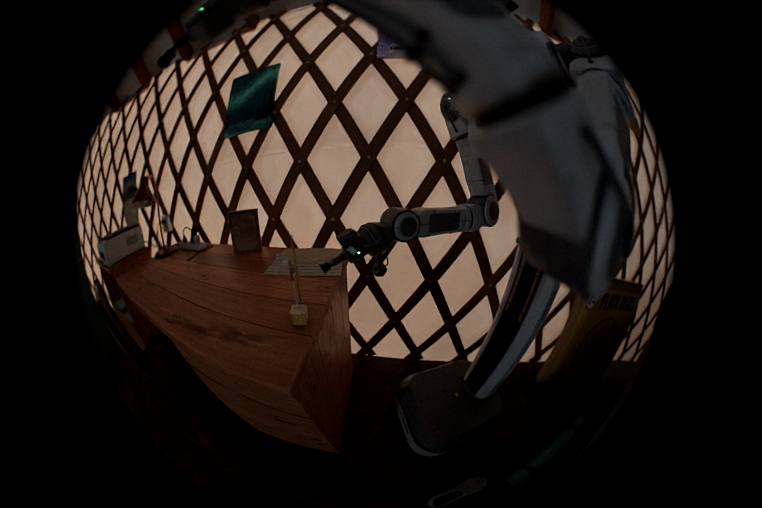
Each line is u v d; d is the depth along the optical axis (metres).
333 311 0.527
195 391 0.496
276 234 0.867
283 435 0.402
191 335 0.224
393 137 0.695
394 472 0.357
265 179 0.778
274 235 0.868
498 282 0.755
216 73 0.507
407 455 0.443
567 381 0.509
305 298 0.416
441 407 0.513
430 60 0.064
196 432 0.251
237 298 0.377
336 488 0.258
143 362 0.148
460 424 0.420
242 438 0.380
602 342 0.394
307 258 0.640
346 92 0.611
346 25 0.464
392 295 0.921
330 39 0.503
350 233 0.339
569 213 0.055
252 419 0.371
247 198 0.804
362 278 0.869
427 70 0.065
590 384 0.353
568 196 0.050
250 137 0.707
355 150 0.727
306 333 0.308
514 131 0.053
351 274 0.910
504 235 0.720
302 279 0.501
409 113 0.626
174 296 0.313
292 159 0.750
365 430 0.586
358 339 1.019
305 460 0.381
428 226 0.395
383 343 1.040
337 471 0.352
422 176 0.727
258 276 0.495
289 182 0.750
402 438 0.538
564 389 0.478
